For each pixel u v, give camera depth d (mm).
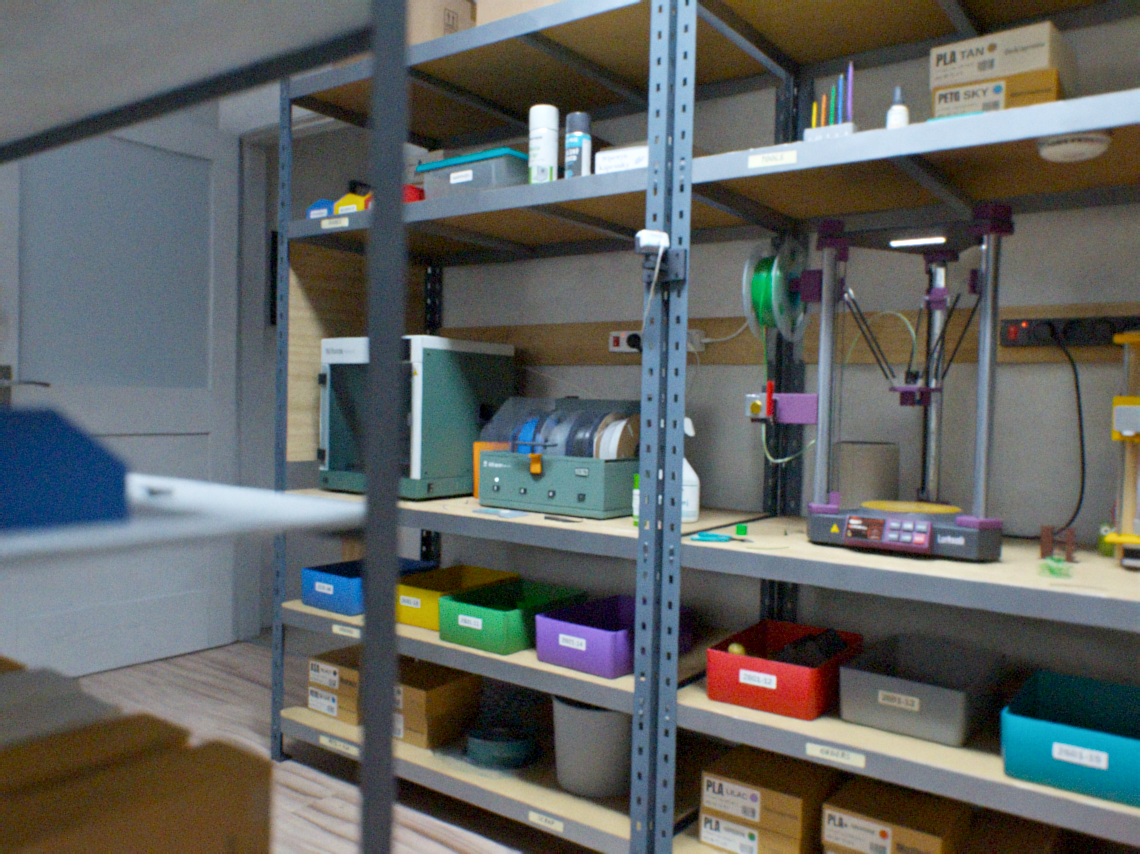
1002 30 1942
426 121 2720
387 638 689
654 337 1772
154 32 725
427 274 2918
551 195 1919
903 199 1977
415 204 2156
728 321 2314
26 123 983
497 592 2334
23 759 680
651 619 1784
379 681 685
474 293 2862
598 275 2585
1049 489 1917
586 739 2002
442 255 2897
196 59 782
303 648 3609
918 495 1865
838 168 1734
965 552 1573
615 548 1834
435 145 2921
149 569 3367
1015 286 1951
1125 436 1540
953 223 1579
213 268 3506
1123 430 1509
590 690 1874
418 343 2271
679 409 1742
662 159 1757
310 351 2564
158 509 657
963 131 1438
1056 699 1666
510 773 2133
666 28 1748
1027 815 1396
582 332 2581
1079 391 1817
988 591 1425
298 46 747
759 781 1763
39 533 535
